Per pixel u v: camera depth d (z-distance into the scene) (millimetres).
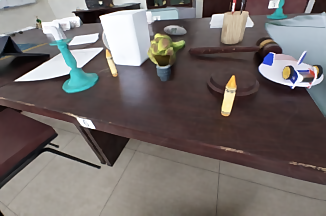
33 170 1045
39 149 655
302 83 295
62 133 1313
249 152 208
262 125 243
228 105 251
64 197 881
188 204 793
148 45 505
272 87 323
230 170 914
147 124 271
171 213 768
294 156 196
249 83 302
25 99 386
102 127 303
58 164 1065
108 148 949
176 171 944
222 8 2417
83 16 3419
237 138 228
